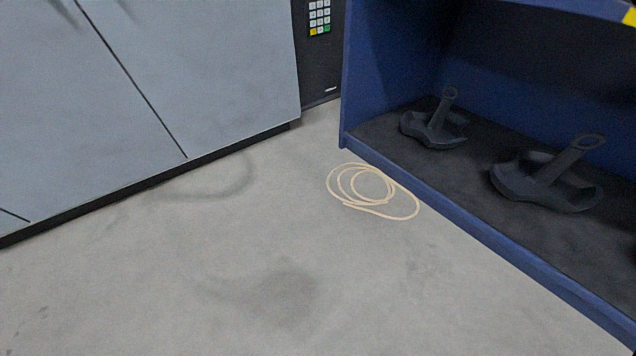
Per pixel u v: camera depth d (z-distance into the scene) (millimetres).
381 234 712
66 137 570
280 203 802
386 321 563
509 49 731
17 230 673
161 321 584
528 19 661
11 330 583
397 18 652
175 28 540
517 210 630
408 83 892
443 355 516
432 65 896
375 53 698
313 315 579
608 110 638
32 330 582
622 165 676
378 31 648
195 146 781
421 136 772
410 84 904
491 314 562
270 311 589
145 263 684
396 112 942
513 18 684
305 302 599
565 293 557
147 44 532
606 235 573
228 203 812
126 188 825
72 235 756
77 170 634
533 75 721
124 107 593
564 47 637
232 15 582
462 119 798
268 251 693
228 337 556
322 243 702
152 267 676
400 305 584
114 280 656
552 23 630
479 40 778
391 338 541
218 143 823
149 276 659
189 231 747
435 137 770
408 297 595
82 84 519
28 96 485
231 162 941
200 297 617
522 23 676
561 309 561
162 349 546
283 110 877
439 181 706
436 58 879
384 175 852
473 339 532
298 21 835
